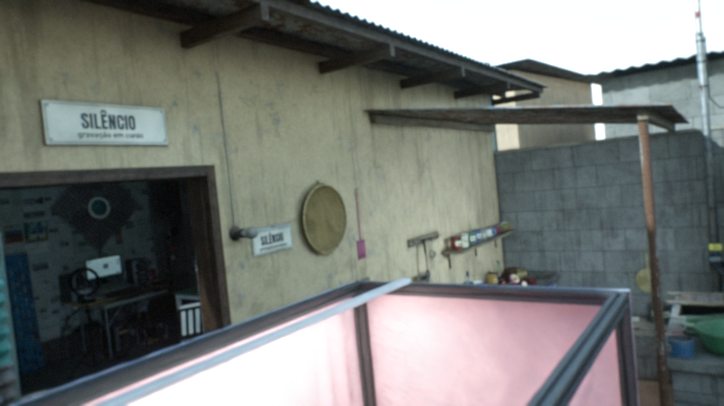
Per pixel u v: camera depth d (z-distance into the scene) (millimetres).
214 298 2481
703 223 4631
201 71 2446
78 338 7092
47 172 1854
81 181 1952
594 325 1239
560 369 991
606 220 5066
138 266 7621
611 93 6396
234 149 2585
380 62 3609
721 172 4527
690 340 2910
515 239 5576
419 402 1965
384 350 2036
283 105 2902
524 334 1720
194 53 2419
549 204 5351
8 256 6466
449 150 4690
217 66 2528
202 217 2468
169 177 2268
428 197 4292
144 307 7699
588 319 1605
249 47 2713
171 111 2297
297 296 2901
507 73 4502
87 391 1162
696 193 4641
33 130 1825
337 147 3295
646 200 2749
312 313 1874
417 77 3932
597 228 5117
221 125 2526
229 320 2493
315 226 3059
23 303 6532
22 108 1800
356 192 3429
